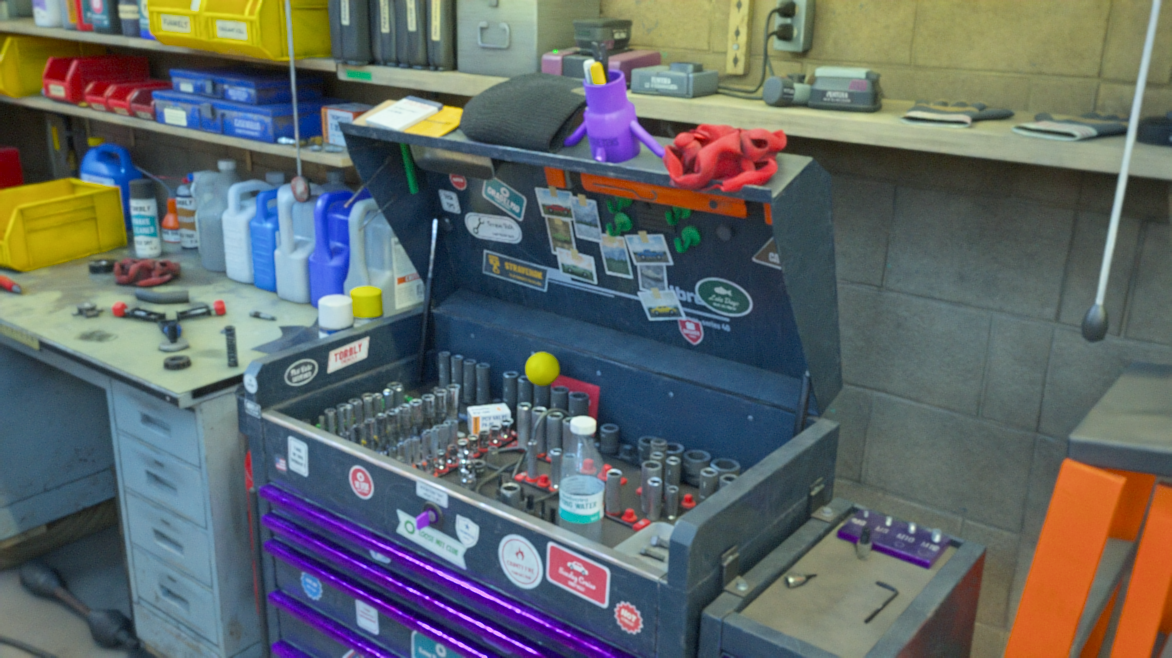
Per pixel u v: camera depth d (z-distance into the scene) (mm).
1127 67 1688
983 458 1986
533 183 1911
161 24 2561
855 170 2000
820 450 1639
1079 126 1520
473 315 2132
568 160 1594
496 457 1851
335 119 2577
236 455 2329
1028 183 1819
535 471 1785
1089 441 1370
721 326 1825
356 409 1948
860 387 2106
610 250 1884
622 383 1917
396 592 1730
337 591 1876
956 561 1530
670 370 1867
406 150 2013
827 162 2030
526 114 1664
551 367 1943
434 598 1688
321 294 2678
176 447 2333
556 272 2009
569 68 2020
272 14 2336
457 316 2143
